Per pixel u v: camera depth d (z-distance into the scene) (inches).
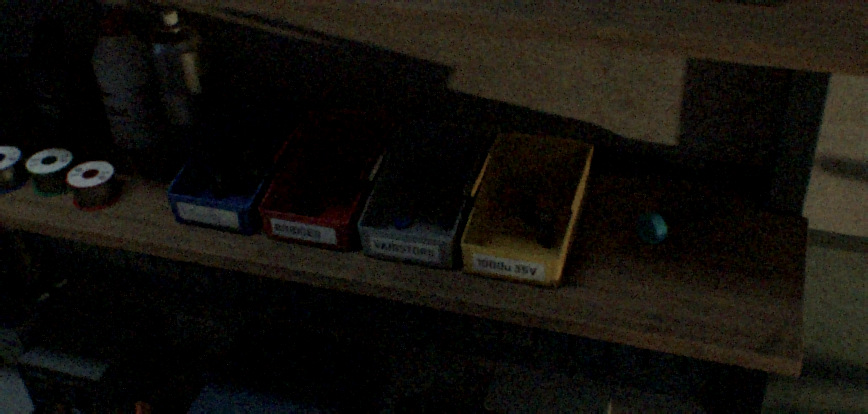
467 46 46.37
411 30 46.83
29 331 61.60
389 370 57.81
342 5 33.92
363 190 43.16
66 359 57.31
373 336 58.75
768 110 43.43
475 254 40.37
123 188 47.64
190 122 47.74
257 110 48.21
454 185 46.37
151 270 61.75
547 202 44.97
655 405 53.47
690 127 45.12
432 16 33.05
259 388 53.69
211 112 48.25
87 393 56.52
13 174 47.72
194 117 47.66
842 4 31.76
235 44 50.60
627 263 41.47
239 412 52.38
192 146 48.53
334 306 58.38
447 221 43.78
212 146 47.34
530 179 45.36
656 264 41.33
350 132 47.15
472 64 46.84
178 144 48.64
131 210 46.17
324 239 42.65
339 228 42.10
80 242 62.37
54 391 57.49
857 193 44.38
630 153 46.08
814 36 30.14
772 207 43.69
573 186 44.85
